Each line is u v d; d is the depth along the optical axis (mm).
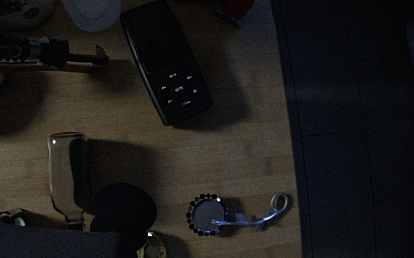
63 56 200
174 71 311
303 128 1195
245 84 342
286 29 1240
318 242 1148
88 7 327
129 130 320
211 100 314
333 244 1155
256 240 322
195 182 322
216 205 311
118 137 317
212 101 315
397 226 1203
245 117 337
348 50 1270
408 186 1233
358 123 1232
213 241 317
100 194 112
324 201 1171
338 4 1296
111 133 317
